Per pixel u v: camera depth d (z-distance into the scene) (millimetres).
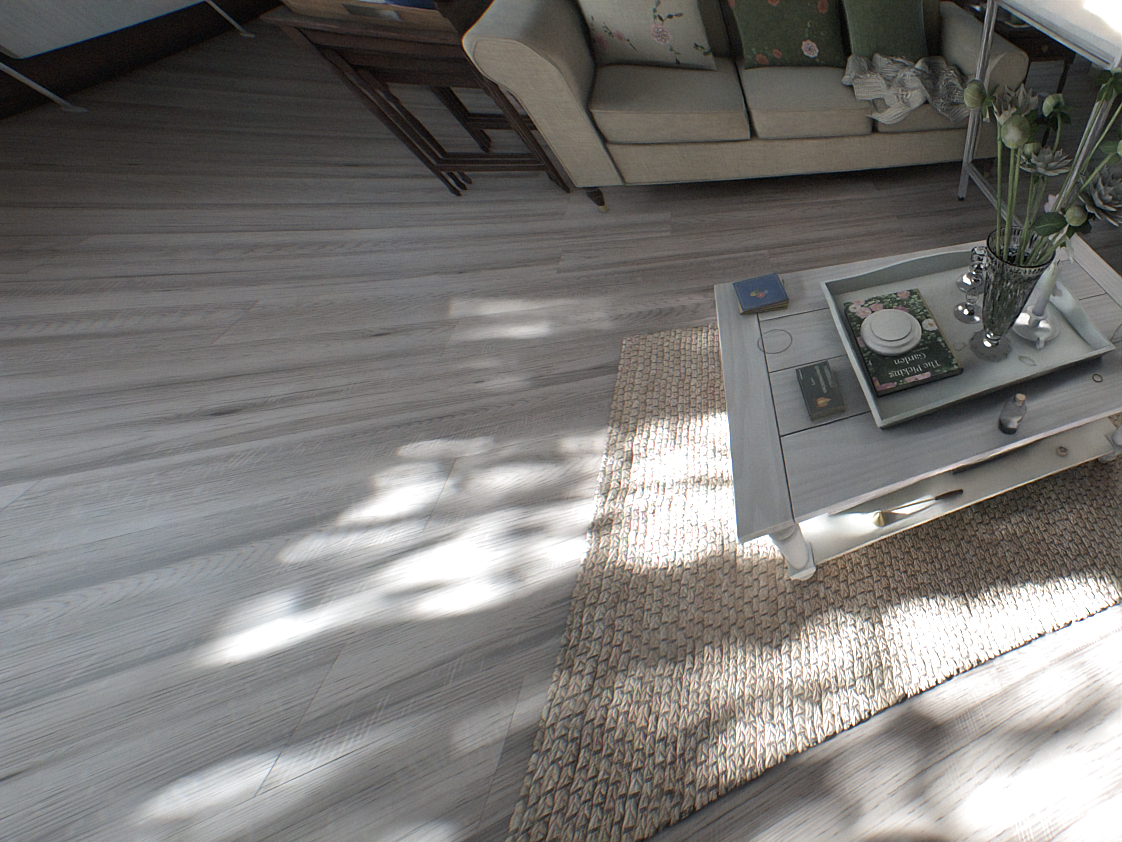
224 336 1370
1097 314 1007
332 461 1152
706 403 1308
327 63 1565
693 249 1815
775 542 761
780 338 876
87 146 1853
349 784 821
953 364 828
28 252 1517
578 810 789
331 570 1006
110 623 959
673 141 1762
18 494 1099
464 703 875
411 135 1766
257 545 1036
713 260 1779
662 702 869
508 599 975
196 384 1271
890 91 1925
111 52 2184
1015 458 1138
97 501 1090
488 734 850
